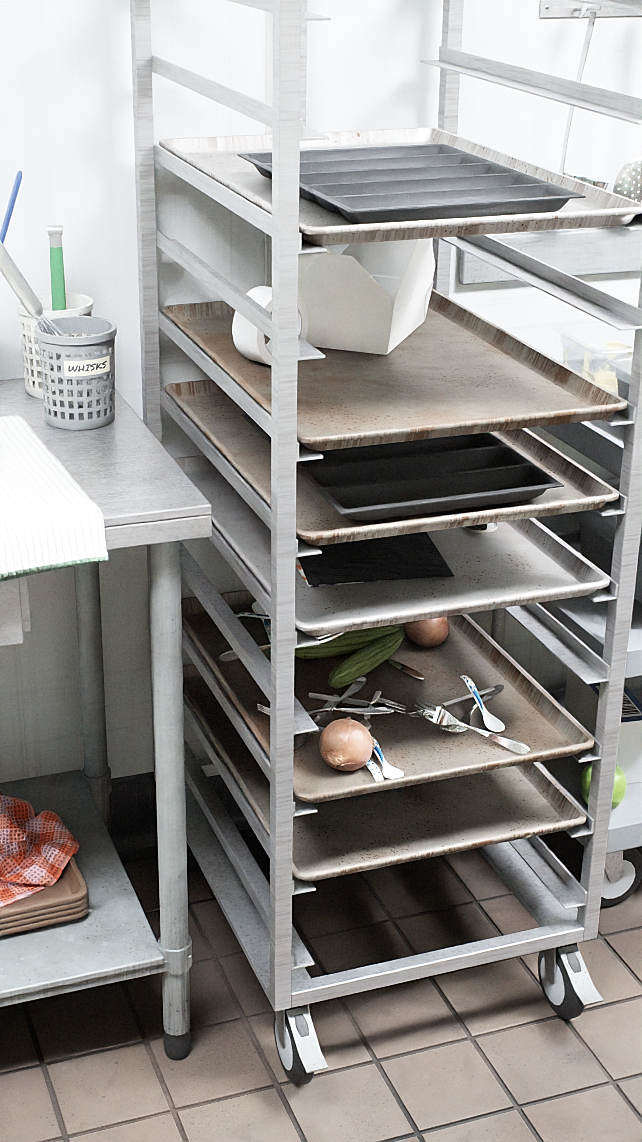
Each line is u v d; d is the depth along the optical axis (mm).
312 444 1954
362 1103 2313
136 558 2694
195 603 2713
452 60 2453
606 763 2305
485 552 2325
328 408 2115
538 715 2404
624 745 2755
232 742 2569
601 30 2612
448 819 2372
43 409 2342
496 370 2283
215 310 2518
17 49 2309
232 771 2445
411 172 2160
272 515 1978
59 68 2340
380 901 2768
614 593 2194
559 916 2467
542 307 2776
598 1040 2444
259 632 2647
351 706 2421
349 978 2303
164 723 2150
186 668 2759
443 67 2414
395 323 2327
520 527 2401
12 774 2774
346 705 2424
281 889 2189
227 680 2492
